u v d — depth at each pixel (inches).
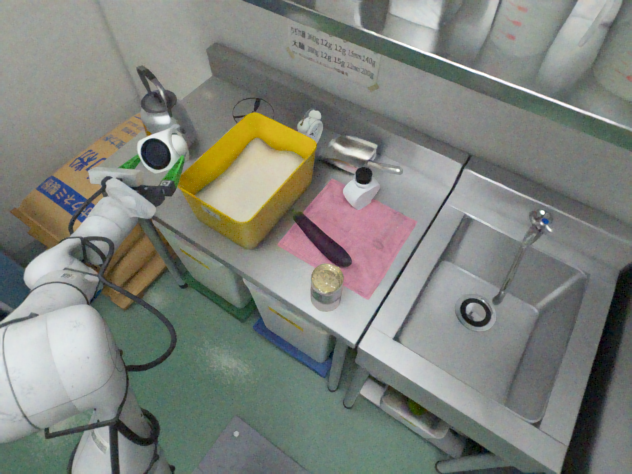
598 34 28.13
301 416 62.19
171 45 60.44
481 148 42.32
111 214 27.40
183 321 70.19
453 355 45.68
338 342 42.97
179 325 69.81
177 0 52.56
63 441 60.23
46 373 12.23
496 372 44.70
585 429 33.11
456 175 44.11
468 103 39.43
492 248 45.45
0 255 45.04
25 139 64.22
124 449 15.81
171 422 61.67
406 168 47.48
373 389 59.08
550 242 42.15
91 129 73.39
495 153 41.78
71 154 72.41
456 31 28.25
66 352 12.53
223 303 66.68
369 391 58.93
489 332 47.11
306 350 59.44
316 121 46.14
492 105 38.16
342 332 36.94
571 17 29.24
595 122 24.01
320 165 47.67
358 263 40.68
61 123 68.01
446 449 54.98
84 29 63.72
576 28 28.50
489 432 33.00
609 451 28.77
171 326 21.64
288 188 40.49
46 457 59.11
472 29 28.38
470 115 40.26
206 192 42.26
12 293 48.76
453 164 43.24
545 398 34.23
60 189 61.07
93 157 64.25
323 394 63.91
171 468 21.40
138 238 69.27
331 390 63.75
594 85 25.21
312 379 65.12
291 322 51.52
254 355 67.12
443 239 42.29
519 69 26.02
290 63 49.17
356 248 41.63
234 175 42.88
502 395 43.42
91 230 25.96
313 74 48.32
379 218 43.63
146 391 64.04
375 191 43.10
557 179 39.87
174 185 32.11
